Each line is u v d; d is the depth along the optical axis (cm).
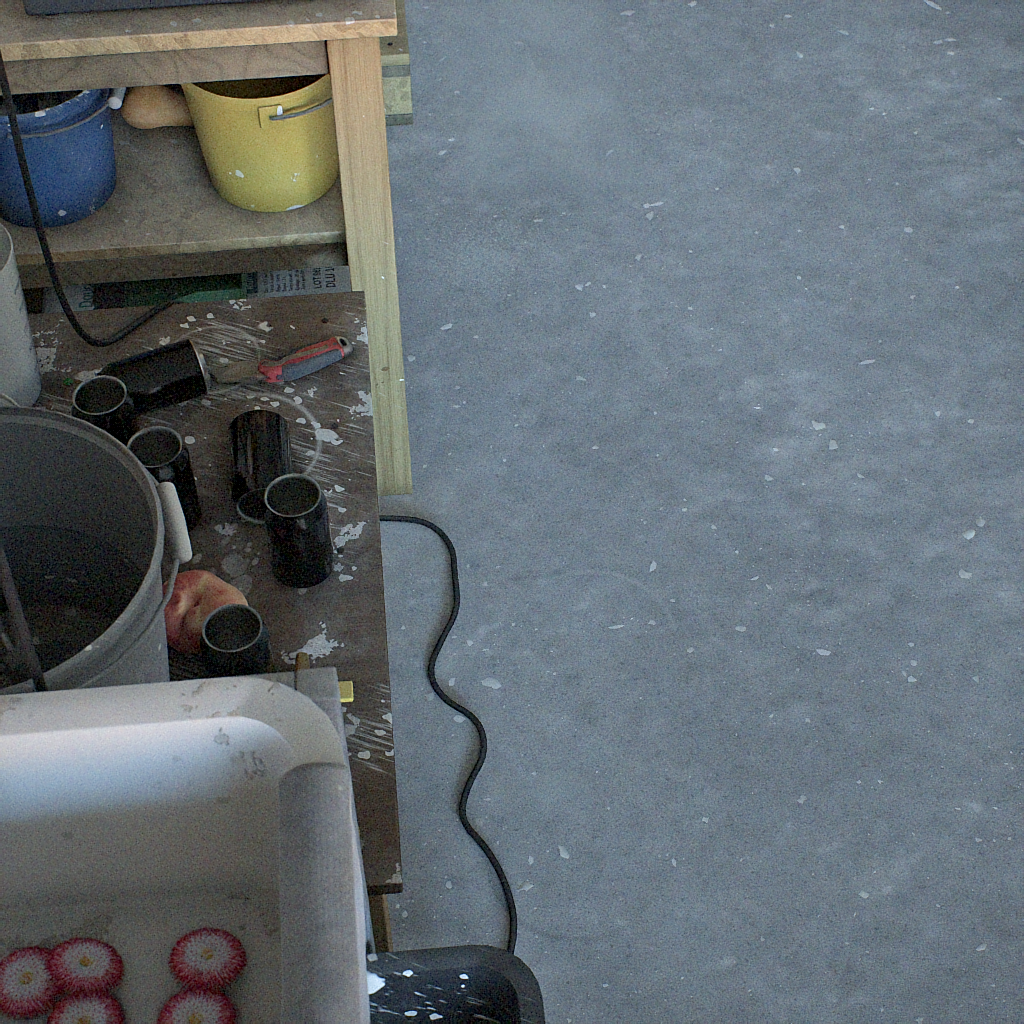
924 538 255.1
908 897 219.7
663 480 262.2
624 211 299.4
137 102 238.7
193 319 219.3
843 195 301.6
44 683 135.1
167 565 195.4
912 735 234.4
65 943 141.1
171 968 139.9
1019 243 293.8
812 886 220.7
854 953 215.1
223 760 134.7
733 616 246.7
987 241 294.2
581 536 255.8
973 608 247.2
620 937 216.7
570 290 287.5
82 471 170.7
